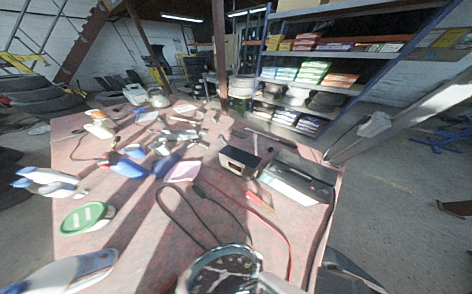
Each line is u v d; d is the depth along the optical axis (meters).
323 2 1.157
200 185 0.562
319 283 0.085
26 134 2.165
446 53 2.296
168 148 0.735
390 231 1.015
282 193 0.521
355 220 1.080
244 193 0.526
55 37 3.241
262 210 0.475
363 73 1.547
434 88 2.582
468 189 1.321
